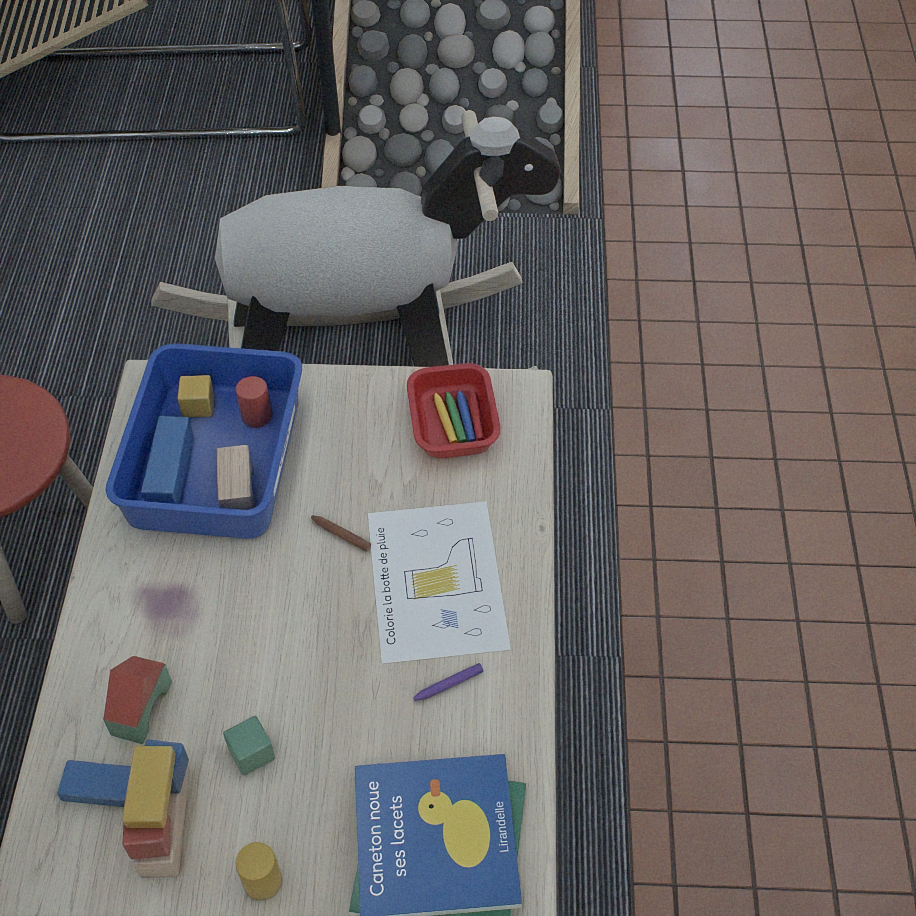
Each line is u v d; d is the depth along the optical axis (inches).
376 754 56.01
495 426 65.16
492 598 60.66
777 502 87.06
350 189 82.51
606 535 85.56
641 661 79.90
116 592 61.07
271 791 55.03
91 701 57.66
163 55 117.62
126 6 100.26
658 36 118.74
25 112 112.83
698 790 74.82
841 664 79.66
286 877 52.80
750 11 120.95
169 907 52.10
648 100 113.11
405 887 51.39
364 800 53.59
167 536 62.97
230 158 108.90
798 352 95.19
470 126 82.34
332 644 59.29
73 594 61.02
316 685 58.04
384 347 95.83
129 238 103.12
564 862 72.33
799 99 113.02
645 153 108.84
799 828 73.41
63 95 114.22
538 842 53.59
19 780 55.48
